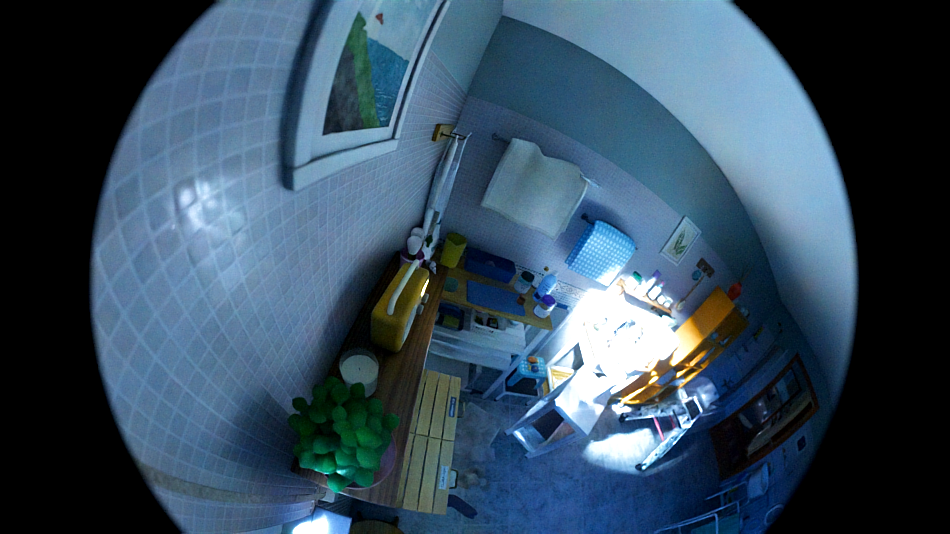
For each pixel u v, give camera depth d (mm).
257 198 122
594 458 1555
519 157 958
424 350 521
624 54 509
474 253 1391
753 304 1482
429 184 939
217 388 100
